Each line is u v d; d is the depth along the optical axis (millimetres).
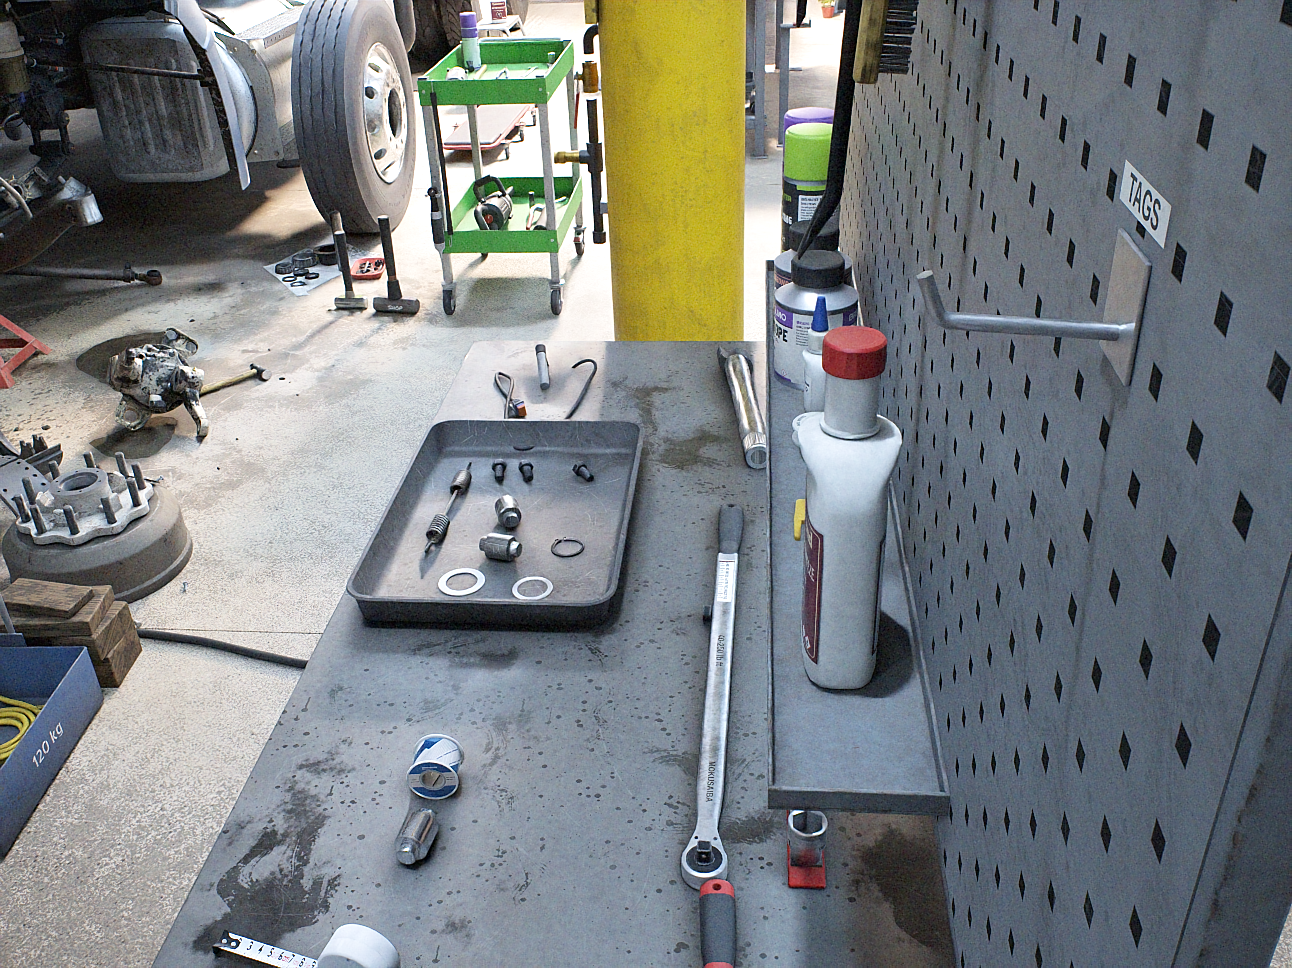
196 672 2747
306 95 4809
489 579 1455
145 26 4726
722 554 1456
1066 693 453
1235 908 306
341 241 4535
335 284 4924
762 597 1405
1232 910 306
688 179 2165
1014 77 559
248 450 3685
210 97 4825
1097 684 413
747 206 5612
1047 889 478
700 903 1004
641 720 1228
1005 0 581
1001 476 579
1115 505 395
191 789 2419
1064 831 453
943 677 746
